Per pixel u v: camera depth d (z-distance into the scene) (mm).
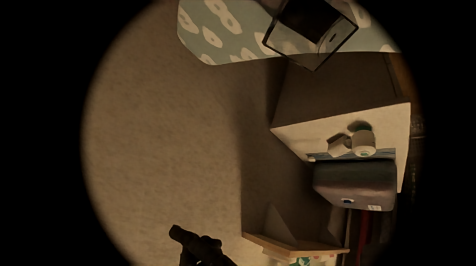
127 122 293
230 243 445
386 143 473
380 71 417
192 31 264
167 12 366
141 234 285
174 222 339
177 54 385
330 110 477
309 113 531
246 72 578
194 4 217
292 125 547
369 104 385
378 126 419
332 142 568
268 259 559
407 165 1369
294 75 711
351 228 1459
